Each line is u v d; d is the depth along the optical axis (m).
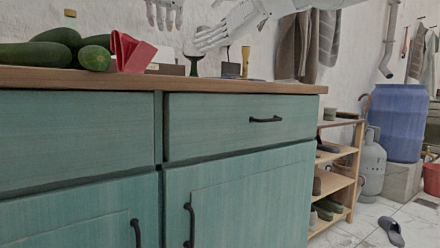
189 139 0.503
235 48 1.108
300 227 0.823
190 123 0.499
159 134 0.478
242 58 1.142
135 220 0.447
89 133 0.383
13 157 0.329
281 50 1.282
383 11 2.064
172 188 0.492
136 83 0.408
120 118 0.410
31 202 0.348
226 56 1.082
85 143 0.382
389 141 1.785
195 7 0.953
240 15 0.492
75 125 0.370
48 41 0.409
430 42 2.930
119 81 0.390
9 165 0.328
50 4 0.672
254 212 0.659
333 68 1.673
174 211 0.502
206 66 1.023
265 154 0.660
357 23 1.805
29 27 0.651
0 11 0.612
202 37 0.553
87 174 0.390
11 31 0.630
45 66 0.392
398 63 2.469
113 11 0.773
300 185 0.786
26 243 0.347
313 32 1.302
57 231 0.370
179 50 0.936
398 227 1.392
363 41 1.906
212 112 0.530
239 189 0.609
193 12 0.951
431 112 3.261
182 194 0.509
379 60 2.155
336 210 1.379
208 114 0.524
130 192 0.438
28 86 0.321
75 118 0.368
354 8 1.746
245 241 0.652
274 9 0.457
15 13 0.630
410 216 1.573
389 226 1.360
